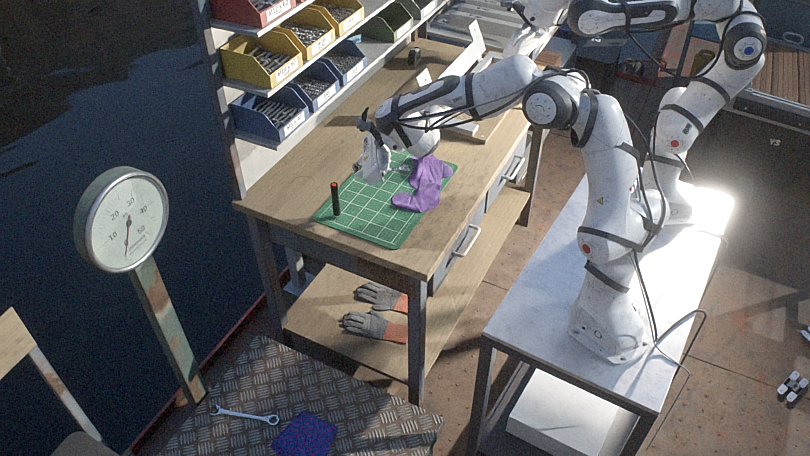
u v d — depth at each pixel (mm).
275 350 2241
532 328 1593
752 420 2288
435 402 2411
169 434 2316
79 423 1619
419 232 1865
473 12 2871
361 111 2354
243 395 2103
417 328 1958
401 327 2393
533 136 2764
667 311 1620
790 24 3440
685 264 1742
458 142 2195
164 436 2310
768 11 3463
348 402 2080
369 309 2476
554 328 1591
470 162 2109
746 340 2571
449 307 2475
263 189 2027
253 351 2238
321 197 1991
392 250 1812
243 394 2106
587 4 1379
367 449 1952
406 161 2114
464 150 2160
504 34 2763
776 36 3528
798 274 2841
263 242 2098
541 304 1651
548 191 3323
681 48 4546
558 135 3702
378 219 1905
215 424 2021
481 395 1779
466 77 1420
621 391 1447
